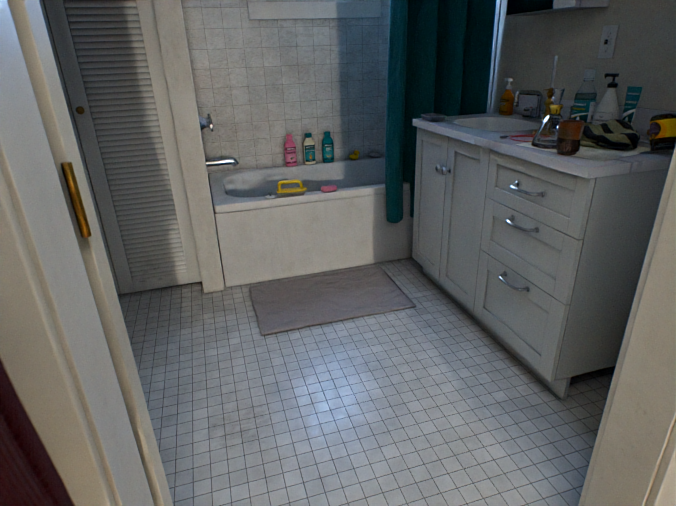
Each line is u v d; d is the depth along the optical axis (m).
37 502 0.220
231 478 1.355
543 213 1.458
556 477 1.322
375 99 3.088
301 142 3.056
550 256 1.468
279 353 1.913
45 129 0.503
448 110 2.378
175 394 1.701
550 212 1.427
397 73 2.216
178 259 2.436
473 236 1.876
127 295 2.427
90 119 2.063
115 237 2.295
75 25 1.918
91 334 0.524
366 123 3.135
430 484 1.314
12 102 0.401
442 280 2.201
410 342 1.954
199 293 2.421
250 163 3.013
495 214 1.708
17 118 0.406
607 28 1.716
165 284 2.467
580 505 1.104
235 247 2.401
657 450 0.866
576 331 1.485
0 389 0.278
